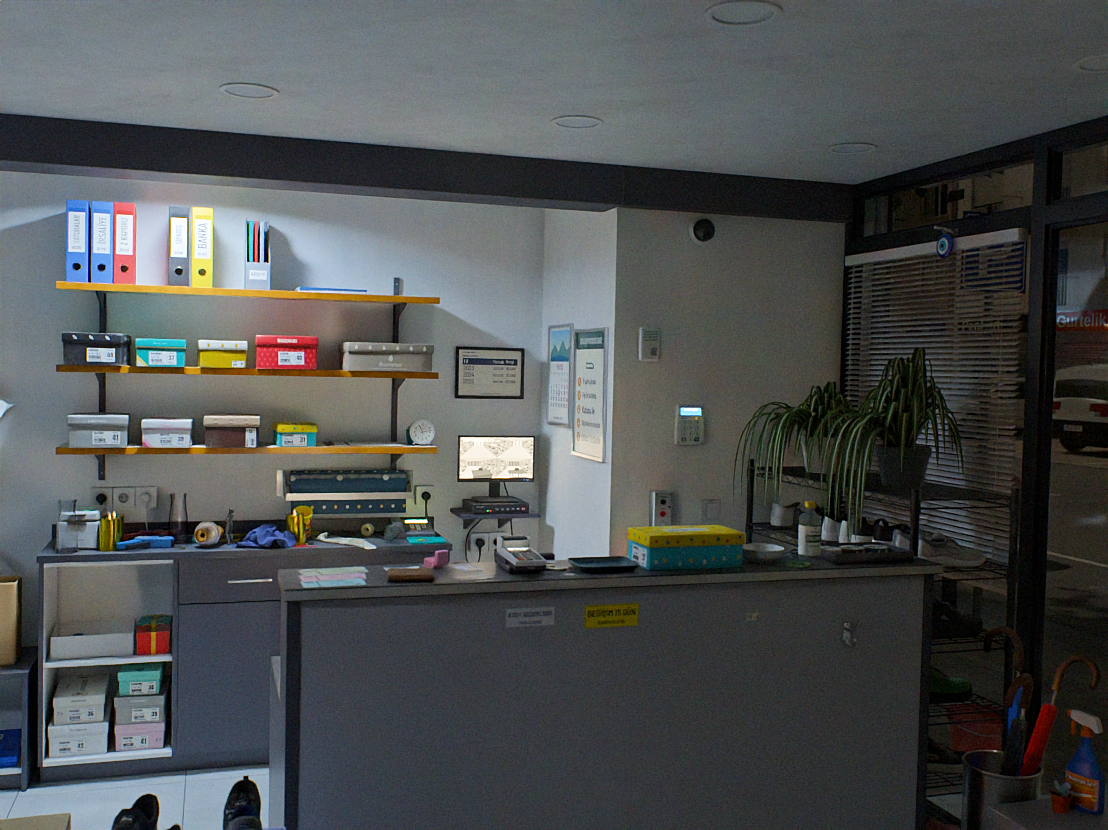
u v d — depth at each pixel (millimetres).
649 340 4138
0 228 4333
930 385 3596
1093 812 2986
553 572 2781
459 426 4935
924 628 3064
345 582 2593
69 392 4436
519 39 2526
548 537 4908
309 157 3703
